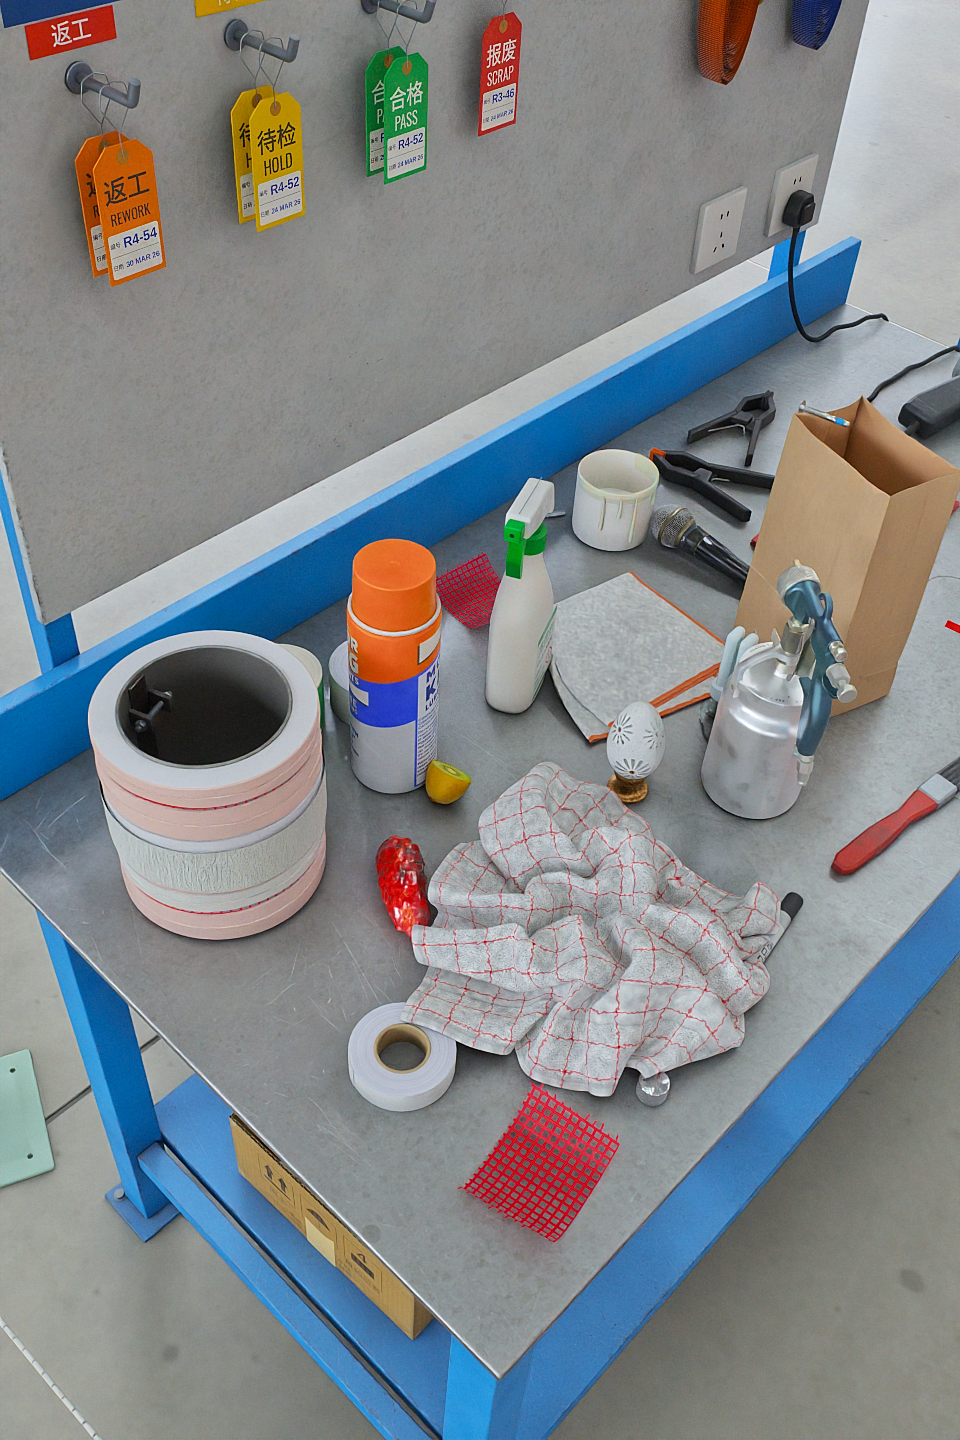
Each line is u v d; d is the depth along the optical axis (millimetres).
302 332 1216
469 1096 1044
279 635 1414
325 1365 1489
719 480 1660
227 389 1185
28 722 1207
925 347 1926
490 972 1093
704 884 1199
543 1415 1455
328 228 1172
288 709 1057
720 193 1610
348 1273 1537
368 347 1292
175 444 1173
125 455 1138
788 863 1227
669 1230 1611
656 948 1054
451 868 1178
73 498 1120
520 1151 1013
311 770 1072
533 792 1178
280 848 1078
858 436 1309
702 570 1530
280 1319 1535
